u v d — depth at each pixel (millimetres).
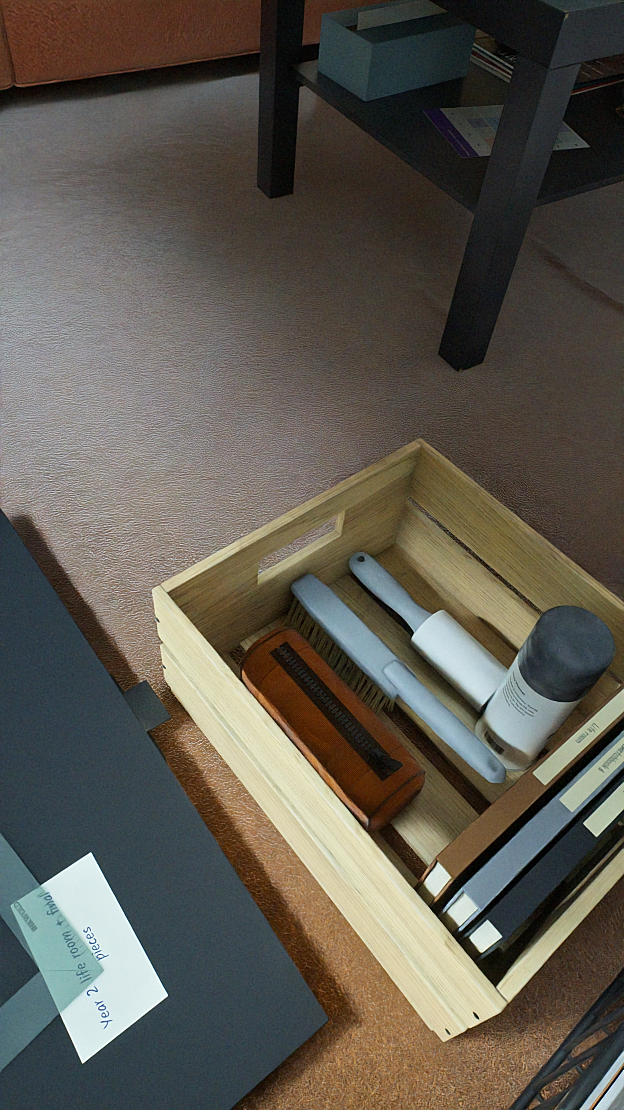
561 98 860
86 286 1193
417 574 886
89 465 960
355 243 1335
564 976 647
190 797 712
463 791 737
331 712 695
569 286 1303
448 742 690
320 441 1022
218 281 1231
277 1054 576
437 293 1261
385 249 1331
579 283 1302
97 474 952
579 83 1237
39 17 1406
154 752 710
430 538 852
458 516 794
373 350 1153
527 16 819
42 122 1506
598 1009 590
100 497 929
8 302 1151
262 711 587
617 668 717
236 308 1190
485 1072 602
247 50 1652
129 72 1680
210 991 597
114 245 1269
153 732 749
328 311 1206
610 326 1240
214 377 1085
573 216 1453
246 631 803
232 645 803
